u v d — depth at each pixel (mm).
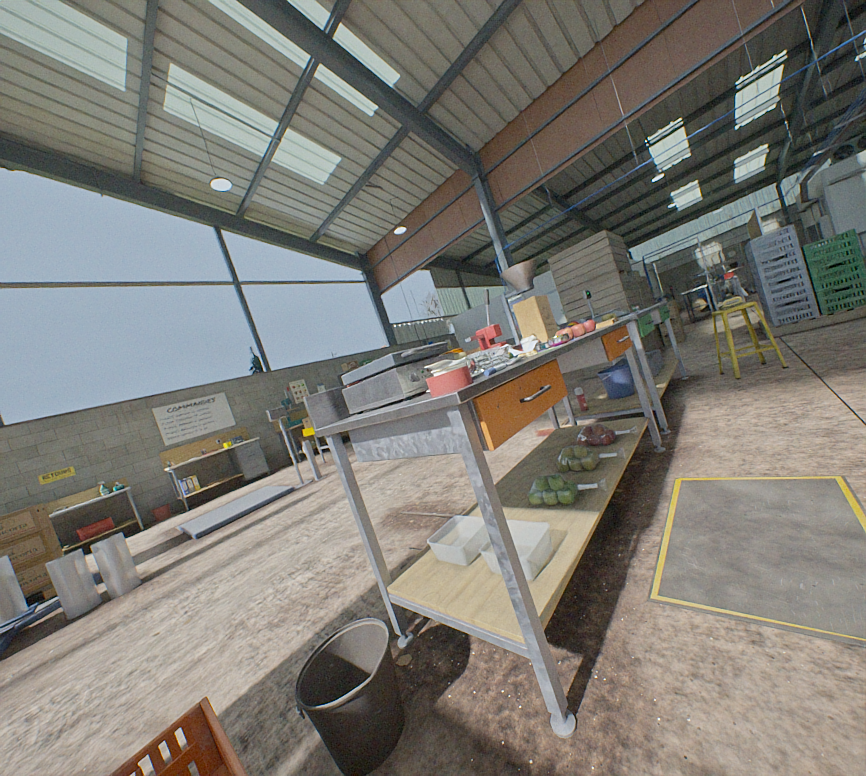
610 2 5505
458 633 1214
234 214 8890
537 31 5797
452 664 1095
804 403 2107
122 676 1653
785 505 1289
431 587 1145
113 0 4655
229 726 1148
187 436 6913
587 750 758
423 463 3823
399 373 1032
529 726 844
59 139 6336
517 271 2121
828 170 11617
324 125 6843
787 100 10480
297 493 4495
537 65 6310
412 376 1050
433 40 5697
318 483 4683
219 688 1345
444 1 5172
